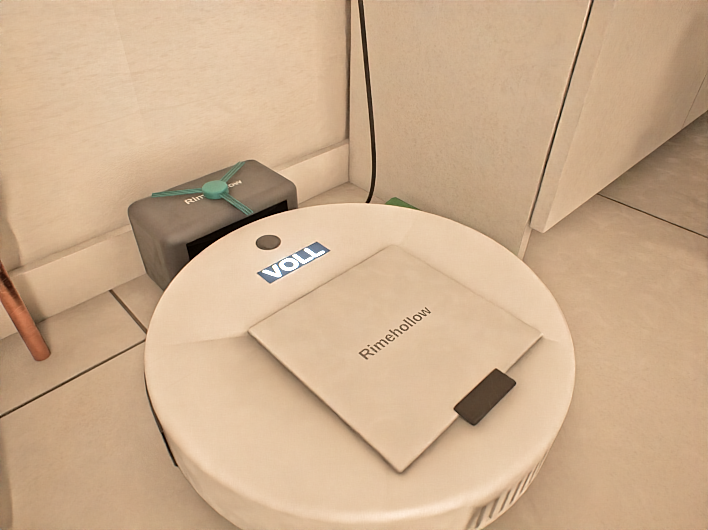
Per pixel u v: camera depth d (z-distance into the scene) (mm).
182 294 418
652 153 827
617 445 409
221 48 518
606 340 499
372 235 488
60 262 494
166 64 487
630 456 402
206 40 503
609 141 542
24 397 437
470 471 300
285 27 559
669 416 431
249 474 297
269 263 452
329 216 513
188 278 434
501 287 431
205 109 538
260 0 523
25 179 448
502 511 334
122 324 506
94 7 422
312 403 336
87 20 423
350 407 328
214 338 380
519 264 456
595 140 510
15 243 467
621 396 447
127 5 439
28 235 472
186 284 428
